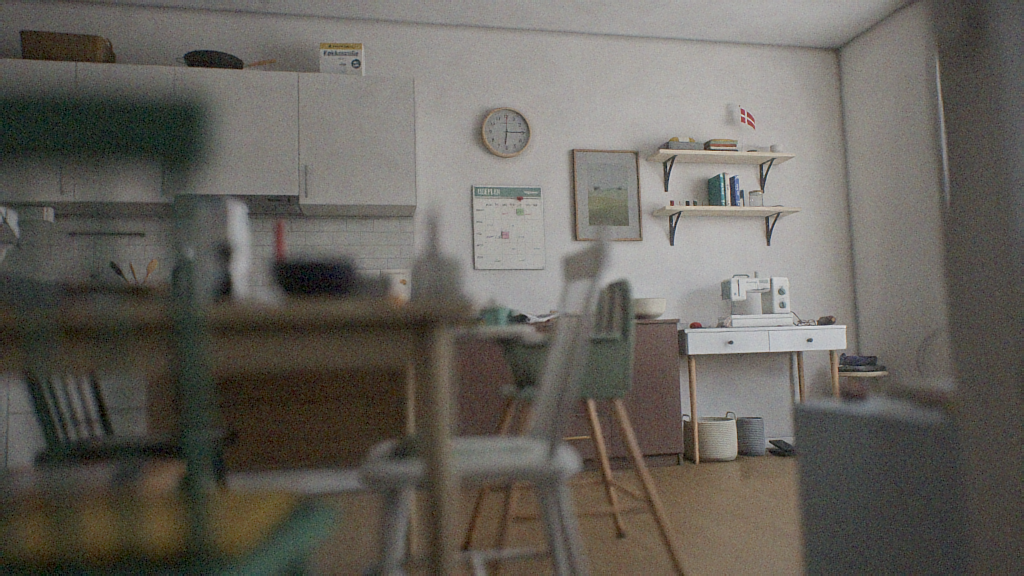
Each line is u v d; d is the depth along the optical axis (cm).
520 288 418.7
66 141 56.5
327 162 369.7
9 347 101.8
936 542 111.7
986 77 98.4
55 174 343.2
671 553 197.6
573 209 429.4
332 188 369.1
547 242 424.4
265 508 85.2
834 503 136.3
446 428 111.9
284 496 94.5
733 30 442.3
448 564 109.7
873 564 125.9
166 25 390.8
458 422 362.7
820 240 461.5
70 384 314.6
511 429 367.9
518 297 418.0
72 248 371.5
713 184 440.4
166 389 210.8
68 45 352.2
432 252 123.3
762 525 255.3
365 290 123.5
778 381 447.2
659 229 439.5
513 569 213.2
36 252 367.9
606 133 437.7
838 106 472.6
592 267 152.1
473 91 422.9
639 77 445.3
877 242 441.8
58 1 380.7
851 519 131.5
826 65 473.3
